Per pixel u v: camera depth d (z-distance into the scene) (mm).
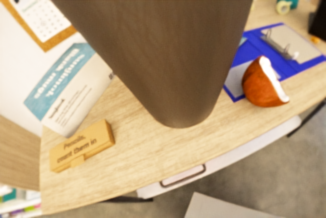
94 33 139
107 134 339
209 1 98
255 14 466
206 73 181
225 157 911
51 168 340
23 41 413
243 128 297
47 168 382
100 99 441
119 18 113
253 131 288
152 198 1110
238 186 997
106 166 338
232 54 175
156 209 1075
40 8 350
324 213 682
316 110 665
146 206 1102
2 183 494
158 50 144
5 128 615
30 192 801
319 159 864
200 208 320
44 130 456
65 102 350
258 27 426
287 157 968
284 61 337
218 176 1070
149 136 345
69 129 388
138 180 306
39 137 860
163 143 329
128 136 359
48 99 339
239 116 311
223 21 118
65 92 340
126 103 406
